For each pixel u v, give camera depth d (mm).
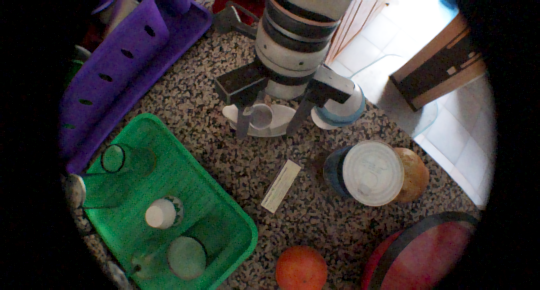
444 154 1263
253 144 374
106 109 387
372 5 981
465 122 1307
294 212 350
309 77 187
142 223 343
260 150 372
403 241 226
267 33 155
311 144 374
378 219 347
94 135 376
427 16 1488
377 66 1101
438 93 848
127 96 392
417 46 1425
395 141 374
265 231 344
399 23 1465
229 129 380
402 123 1036
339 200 354
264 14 154
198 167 347
